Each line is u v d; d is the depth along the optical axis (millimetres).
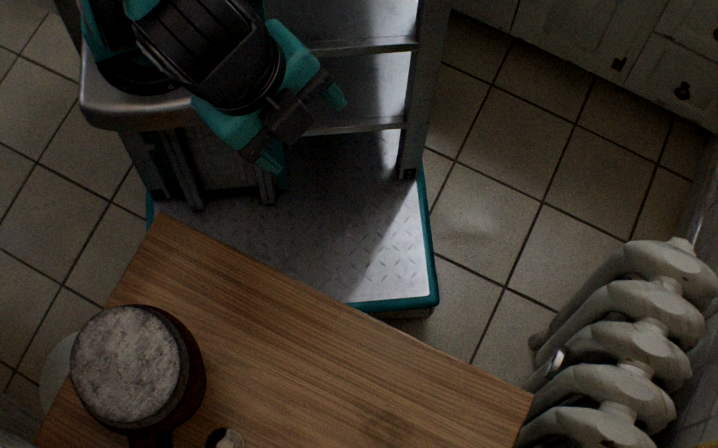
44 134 1937
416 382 981
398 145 1797
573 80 2025
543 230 1900
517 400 978
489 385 983
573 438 1149
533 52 2046
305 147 1789
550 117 1991
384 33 1293
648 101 2016
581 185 1938
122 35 801
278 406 967
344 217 1742
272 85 657
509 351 1811
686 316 1163
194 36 575
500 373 1795
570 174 1946
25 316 1797
